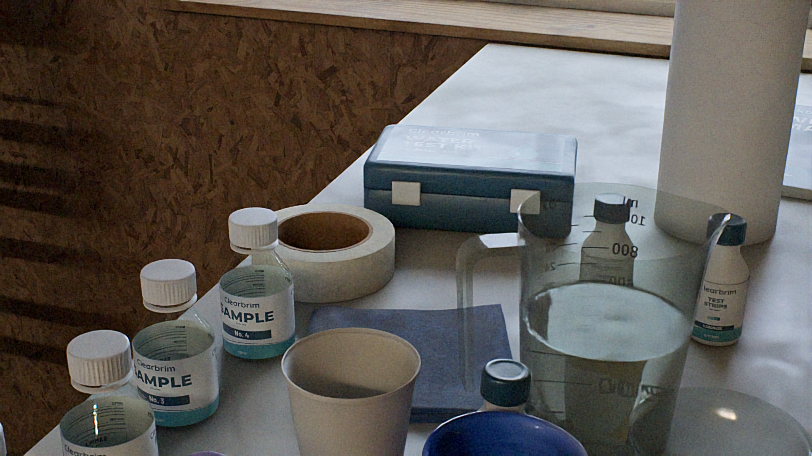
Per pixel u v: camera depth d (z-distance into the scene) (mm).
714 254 814
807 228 1032
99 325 2131
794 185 1097
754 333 852
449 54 1680
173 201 1959
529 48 1606
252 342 797
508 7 1753
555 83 1449
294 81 1787
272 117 1826
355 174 1150
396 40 1700
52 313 2160
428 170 997
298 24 1746
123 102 1914
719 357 819
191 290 706
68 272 2106
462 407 741
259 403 760
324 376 661
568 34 1601
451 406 742
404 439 632
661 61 1547
